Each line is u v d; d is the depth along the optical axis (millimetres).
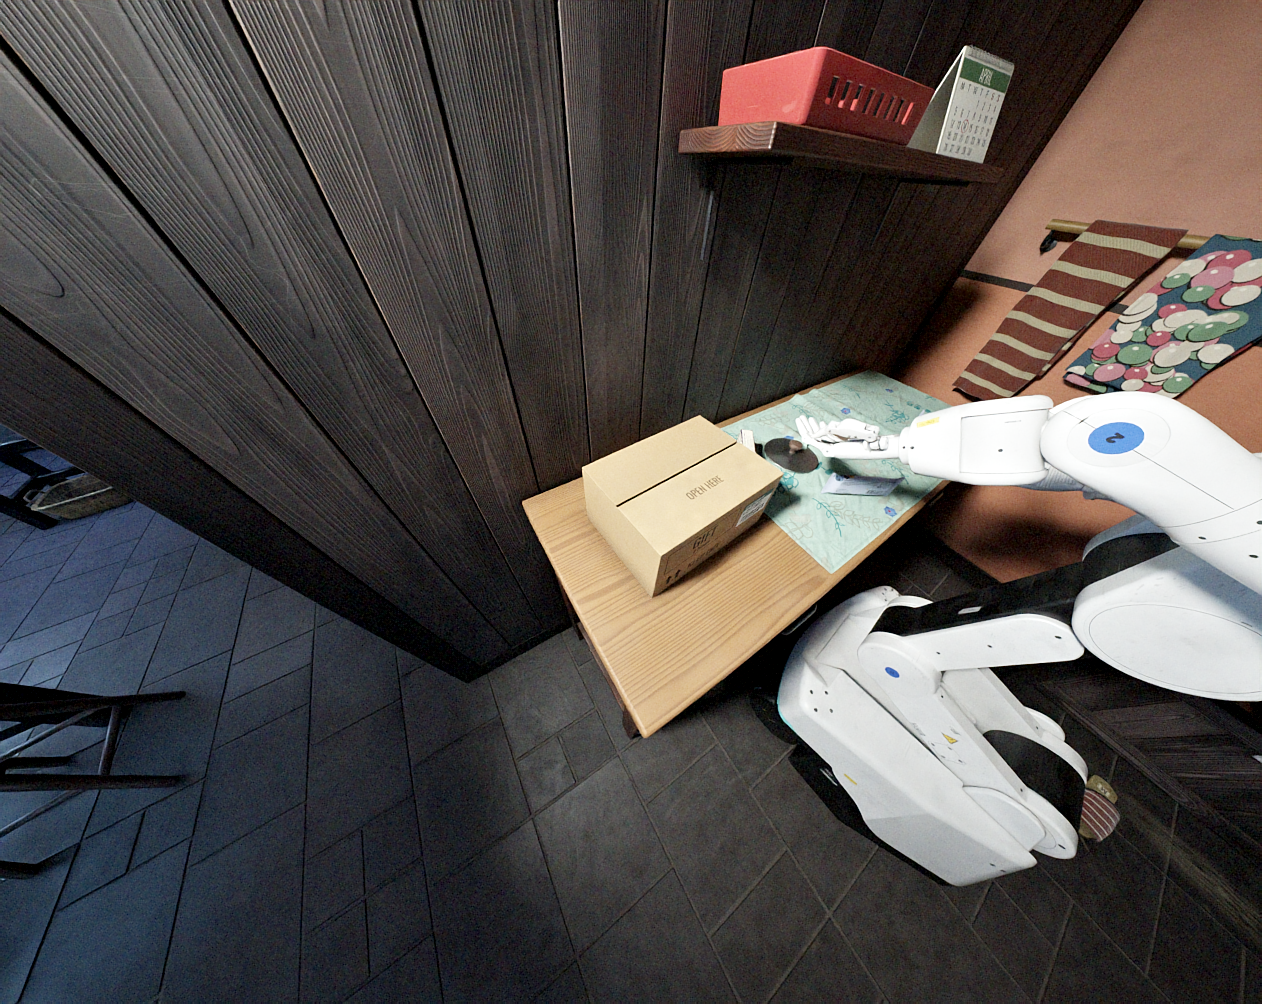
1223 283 626
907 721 767
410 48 225
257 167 225
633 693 400
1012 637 485
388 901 726
